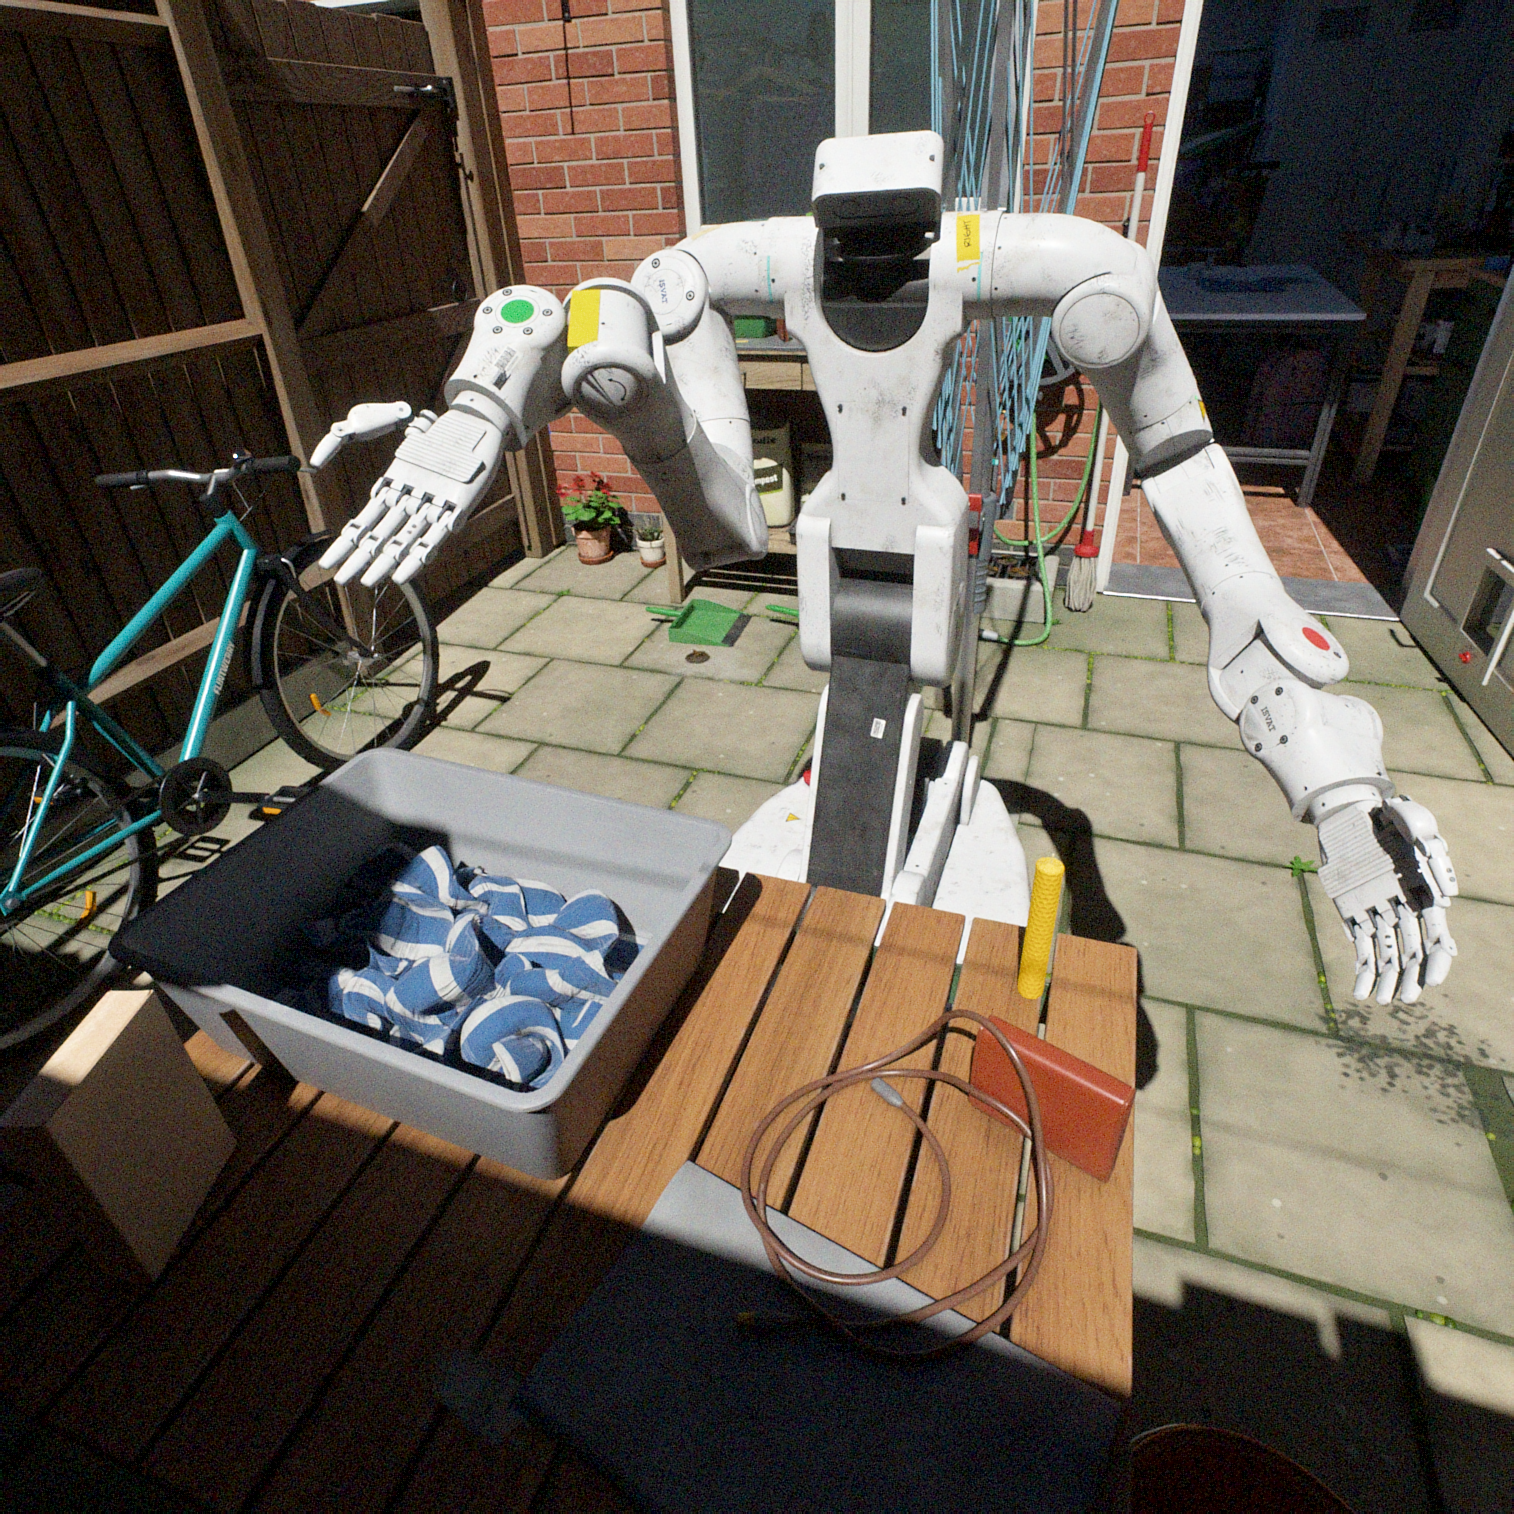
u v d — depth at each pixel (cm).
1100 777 226.4
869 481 109.7
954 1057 72.2
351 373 275.8
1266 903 186.4
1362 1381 114.3
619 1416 52.2
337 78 253.8
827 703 125.2
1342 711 80.0
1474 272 344.3
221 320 230.2
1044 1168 60.7
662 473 91.8
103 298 203.2
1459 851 196.8
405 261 290.0
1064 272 89.6
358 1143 68.2
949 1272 58.2
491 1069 70.9
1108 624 298.2
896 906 87.2
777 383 277.2
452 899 84.2
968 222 91.9
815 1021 76.0
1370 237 438.6
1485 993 164.2
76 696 170.1
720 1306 57.0
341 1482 50.4
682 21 281.8
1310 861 195.6
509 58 298.7
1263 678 85.2
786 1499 48.6
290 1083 73.1
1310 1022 160.8
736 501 100.9
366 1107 70.1
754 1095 70.2
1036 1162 64.3
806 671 280.7
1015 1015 75.4
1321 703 79.4
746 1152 65.5
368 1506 49.4
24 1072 165.1
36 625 198.9
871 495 110.8
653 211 307.6
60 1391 55.4
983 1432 50.4
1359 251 455.8
